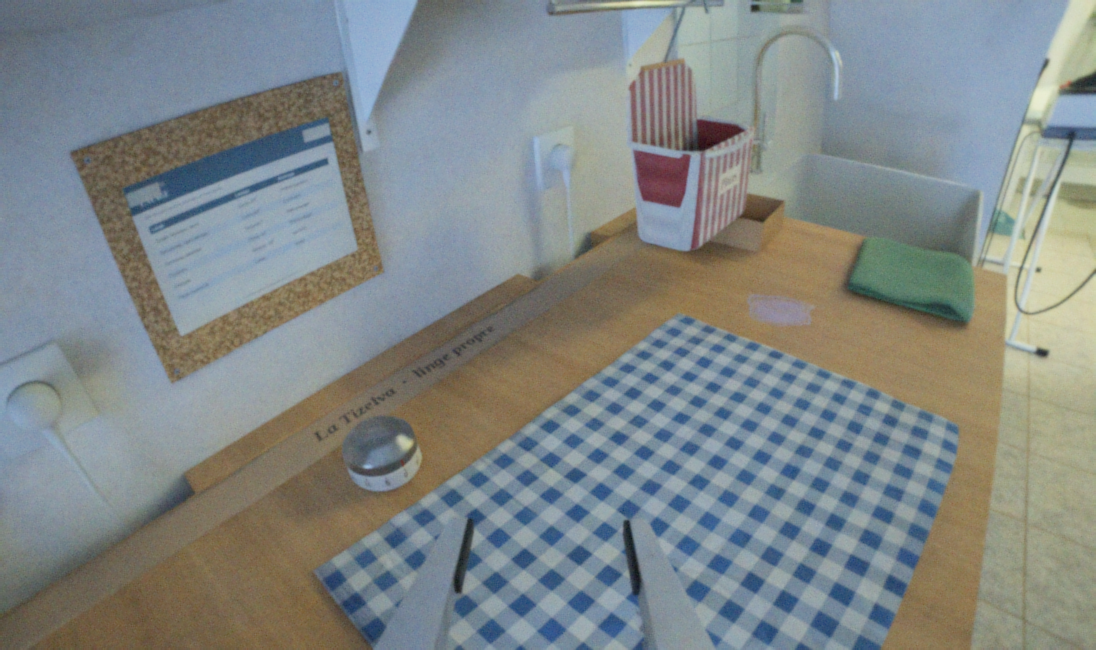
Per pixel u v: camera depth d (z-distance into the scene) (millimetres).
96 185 379
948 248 1228
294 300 558
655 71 668
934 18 1458
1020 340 1916
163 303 452
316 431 558
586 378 598
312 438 549
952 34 1444
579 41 773
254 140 472
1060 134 1427
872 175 1304
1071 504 1263
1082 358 1773
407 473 483
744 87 1234
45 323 382
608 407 547
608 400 556
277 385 580
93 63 356
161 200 424
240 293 508
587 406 551
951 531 367
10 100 326
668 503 438
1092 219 2861
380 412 579
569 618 360
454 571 159
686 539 406
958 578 333
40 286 373
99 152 374
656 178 662
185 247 453
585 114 834
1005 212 2878
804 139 1748
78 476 431
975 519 371
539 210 822
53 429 382
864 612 325
